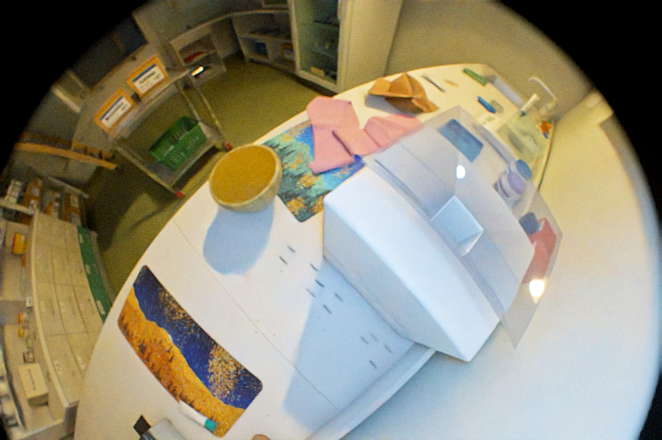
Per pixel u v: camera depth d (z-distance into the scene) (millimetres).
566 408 77
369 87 436
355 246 214
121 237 1331
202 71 1250
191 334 407
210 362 405
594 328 84
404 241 179
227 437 401
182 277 414
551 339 143
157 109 1397
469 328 177
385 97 434
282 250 416
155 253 416
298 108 1371
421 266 179
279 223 418
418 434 227
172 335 407
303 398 405
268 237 417
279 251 416
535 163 423
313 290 413
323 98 415
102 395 400
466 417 186
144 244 1327
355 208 180
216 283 413
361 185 181
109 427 395
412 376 361
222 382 404
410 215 180
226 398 402
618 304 55
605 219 88
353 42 705
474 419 174
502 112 443
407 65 963
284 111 1370
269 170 319
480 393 197
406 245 179
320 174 420
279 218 418
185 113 1382
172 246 416
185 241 417
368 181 181
